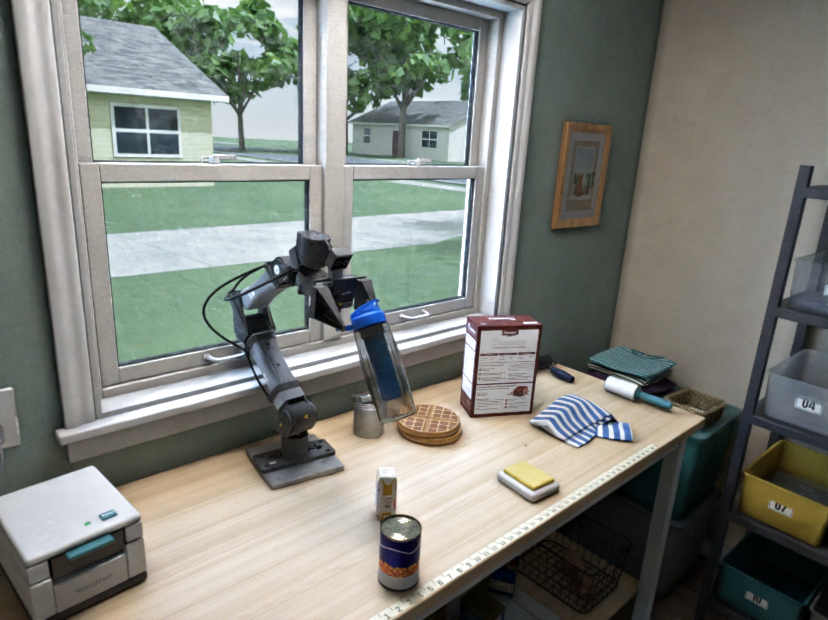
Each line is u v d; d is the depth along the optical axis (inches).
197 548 45.05
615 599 77.88
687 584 93.70
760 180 85.72
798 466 85.87
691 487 84.59
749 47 84.15
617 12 84.41
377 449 60.56
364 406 61.46
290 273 50.25
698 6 88.24
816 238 81.73
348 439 62.21
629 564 92.27
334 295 47.48
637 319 103.18
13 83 40.34
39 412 46.55
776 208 84.77
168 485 52.65
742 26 84.39
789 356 84.74
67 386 46.86
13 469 46.31
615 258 101.48
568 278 93.10
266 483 53.74
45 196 42.68
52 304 44.71
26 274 43.63
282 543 46.11
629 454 62.32
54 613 37.26
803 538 73.74
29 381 45.53
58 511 39.97
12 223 42.28
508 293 82.64
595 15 81.20
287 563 44.02
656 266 99.18
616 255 101.45
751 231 87.64
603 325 104.51
